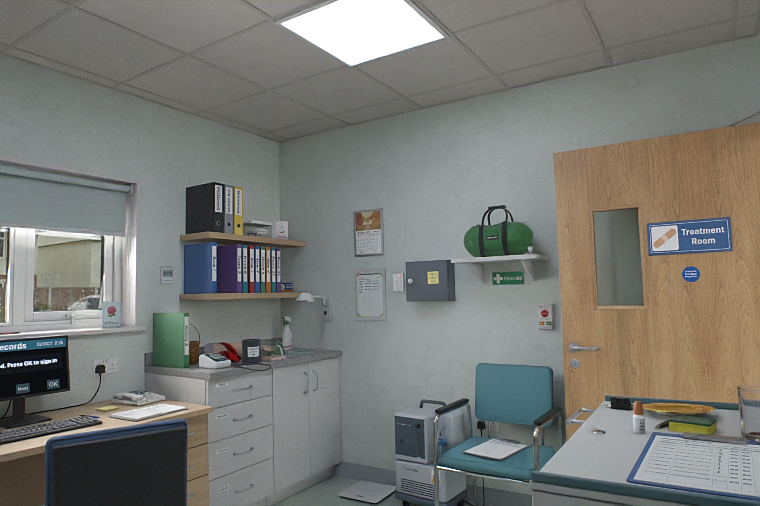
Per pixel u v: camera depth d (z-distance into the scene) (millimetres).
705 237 2441
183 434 1737
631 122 2854
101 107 3007
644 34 2553
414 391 3485
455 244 3386
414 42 2577
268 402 3196
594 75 2973
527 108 3178
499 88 3240
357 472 3688
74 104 2872
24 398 2414
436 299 3316
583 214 2757
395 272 3617
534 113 3152
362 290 3746
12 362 2367
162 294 3278
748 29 2491
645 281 2574
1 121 2550
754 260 2332
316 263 3997
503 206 3056
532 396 2896
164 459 1699
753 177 2351
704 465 858
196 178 3557
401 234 3608
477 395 3090
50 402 2666
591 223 2729
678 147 2528
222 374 2885
